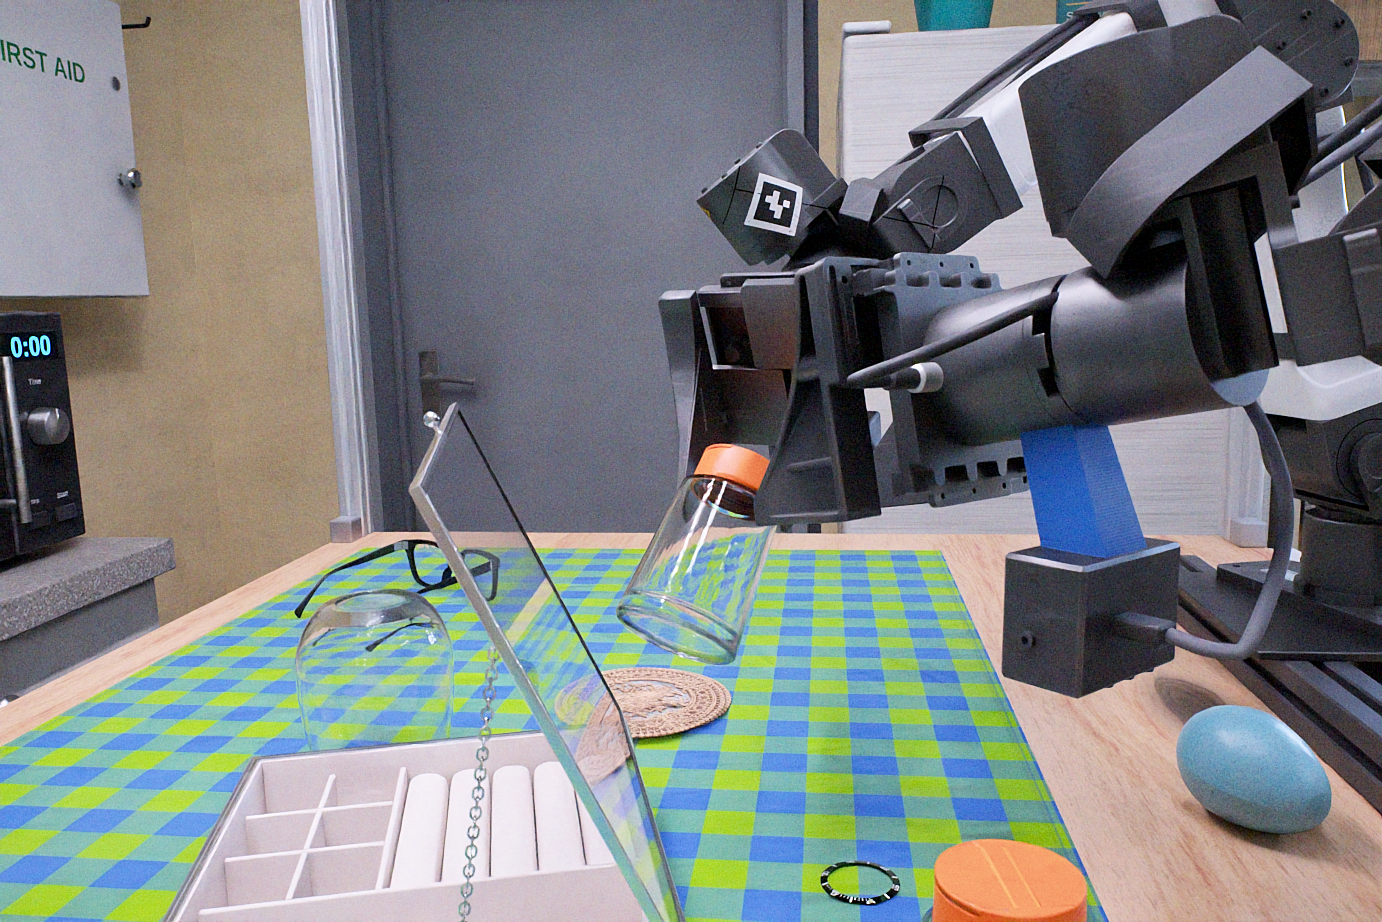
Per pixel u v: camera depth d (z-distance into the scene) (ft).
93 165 5.259
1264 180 1.027
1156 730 2.178
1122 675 1.218
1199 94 1.045
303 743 2.214
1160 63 1.061
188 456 6.860
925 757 2.072
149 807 1.946
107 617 4.001
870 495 1.345
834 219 2.185
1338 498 2.343
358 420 4.144
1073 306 1.155
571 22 6.876
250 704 2.441
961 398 1.279
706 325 7.080
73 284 5.113
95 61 5.279
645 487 7.308
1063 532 1.233
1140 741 2.127
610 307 7.140
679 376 1.878
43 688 2.588
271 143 6.763
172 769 2.105
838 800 1.905
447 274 7.240
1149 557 1.230
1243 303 1.081
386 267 7.153
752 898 1.601
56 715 2.412
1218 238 1.077
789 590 3.273
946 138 2.042
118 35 5.453
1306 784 1.662
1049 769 2.013
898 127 4.325
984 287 1.433
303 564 3.776
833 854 1.722
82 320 5.881
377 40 6.949
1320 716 2.074
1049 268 4.340
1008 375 1.219
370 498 4.250
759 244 2.044
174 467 6.710
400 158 7.153
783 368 1.889
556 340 7.221
